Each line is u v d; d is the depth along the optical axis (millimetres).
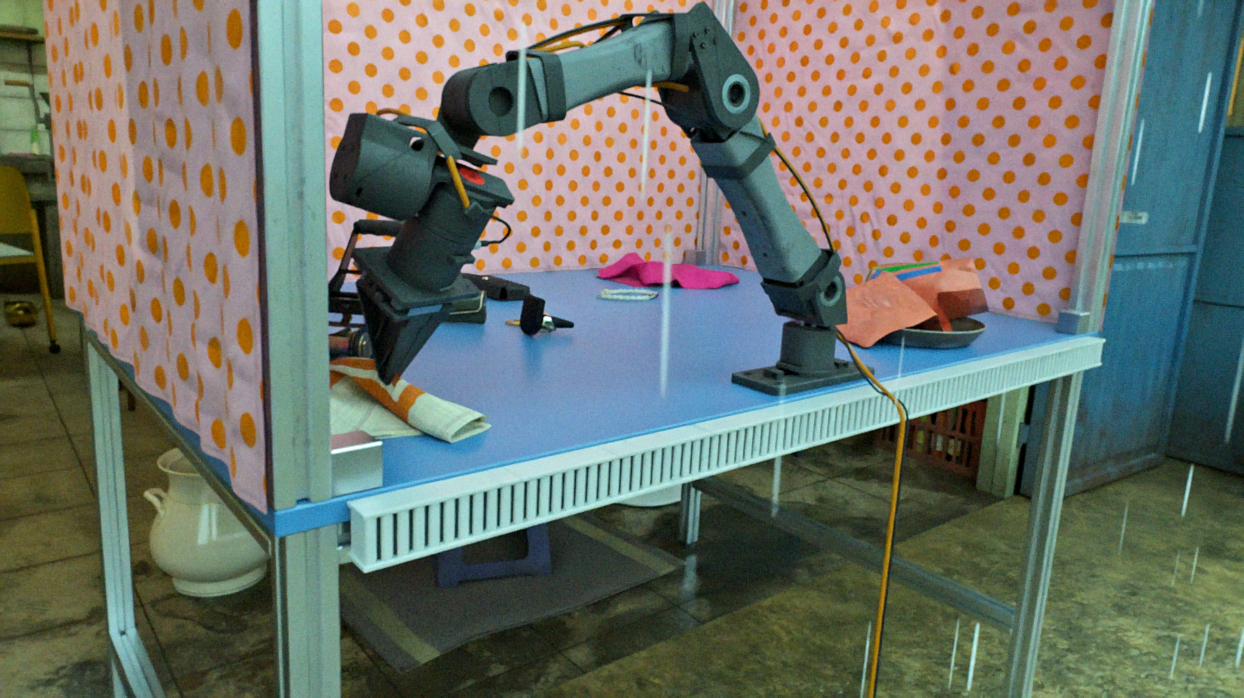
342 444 619
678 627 1883
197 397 720
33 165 4929
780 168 1959
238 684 1609
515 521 682
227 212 570
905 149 1716
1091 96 1441
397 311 708
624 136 1927
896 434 3115
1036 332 1418
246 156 541
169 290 738
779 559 2232
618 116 1909
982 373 1152
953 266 1386
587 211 1901
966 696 1686
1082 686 1739
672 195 2065
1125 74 1355
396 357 757
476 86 679
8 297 5154
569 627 1861
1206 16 2683
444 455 709
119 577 1374
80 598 1877
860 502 2644
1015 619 1567
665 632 1860
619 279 1777
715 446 822
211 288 649
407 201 663
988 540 2415
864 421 983
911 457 3074
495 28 1674
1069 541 2436
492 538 2249
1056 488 1491
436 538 636
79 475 2547
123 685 1294
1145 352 2896
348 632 1798
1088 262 1431
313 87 548
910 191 1717
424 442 738
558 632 1839
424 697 1599
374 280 705
